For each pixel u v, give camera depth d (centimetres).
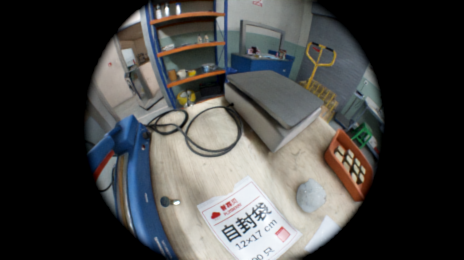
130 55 447.2
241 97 26.5
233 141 25.6
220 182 18.5
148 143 21.8
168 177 18.0
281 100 20.9
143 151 17.9
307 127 29.4
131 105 175.7
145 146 19.7
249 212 14.1
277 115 17.5
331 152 17.8
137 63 505.6
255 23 94.4
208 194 16.6
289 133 18.3
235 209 14.6
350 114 137.8
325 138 26.0
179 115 32.0
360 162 15.7
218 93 163.3
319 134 27.3
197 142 25.0
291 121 16.4
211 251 8.3
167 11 45.3
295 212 13.2
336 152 19.3
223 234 10.9
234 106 32.4
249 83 26.1
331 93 142.1
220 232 11.2
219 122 30.0
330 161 18.6
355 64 83.3
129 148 15.0
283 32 119.0
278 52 155.4
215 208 14.6
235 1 77.7
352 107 128.4
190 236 10.0
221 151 22.6
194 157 22.1
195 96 160.0
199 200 15.6
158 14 42.6
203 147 24.1
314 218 11.1
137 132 18.4
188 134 26.6
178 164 20.5
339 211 9.9
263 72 34.2
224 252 8.3
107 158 8.0
